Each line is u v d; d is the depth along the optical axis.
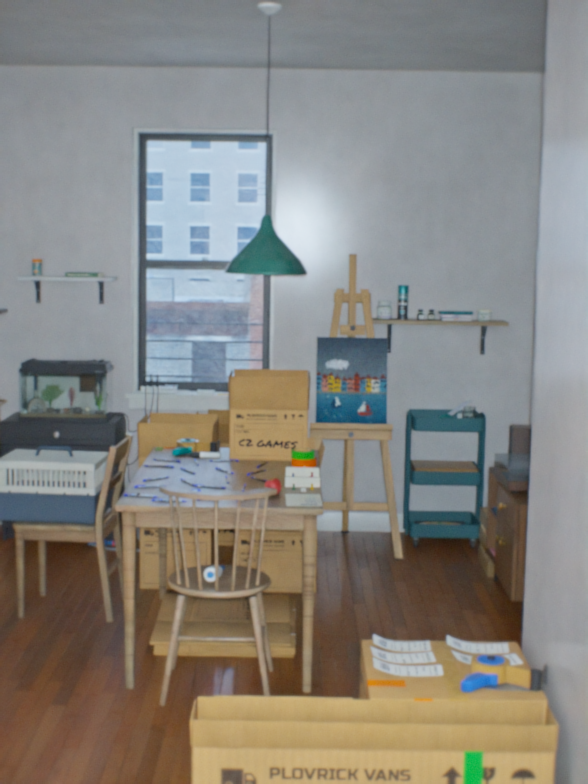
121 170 7.230
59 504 5.645
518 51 6.301
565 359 3.161
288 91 7.163
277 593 6.161
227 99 7.172
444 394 7.383
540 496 3.452
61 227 7.275
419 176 7.219
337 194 7.237
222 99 7.172
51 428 7.009
